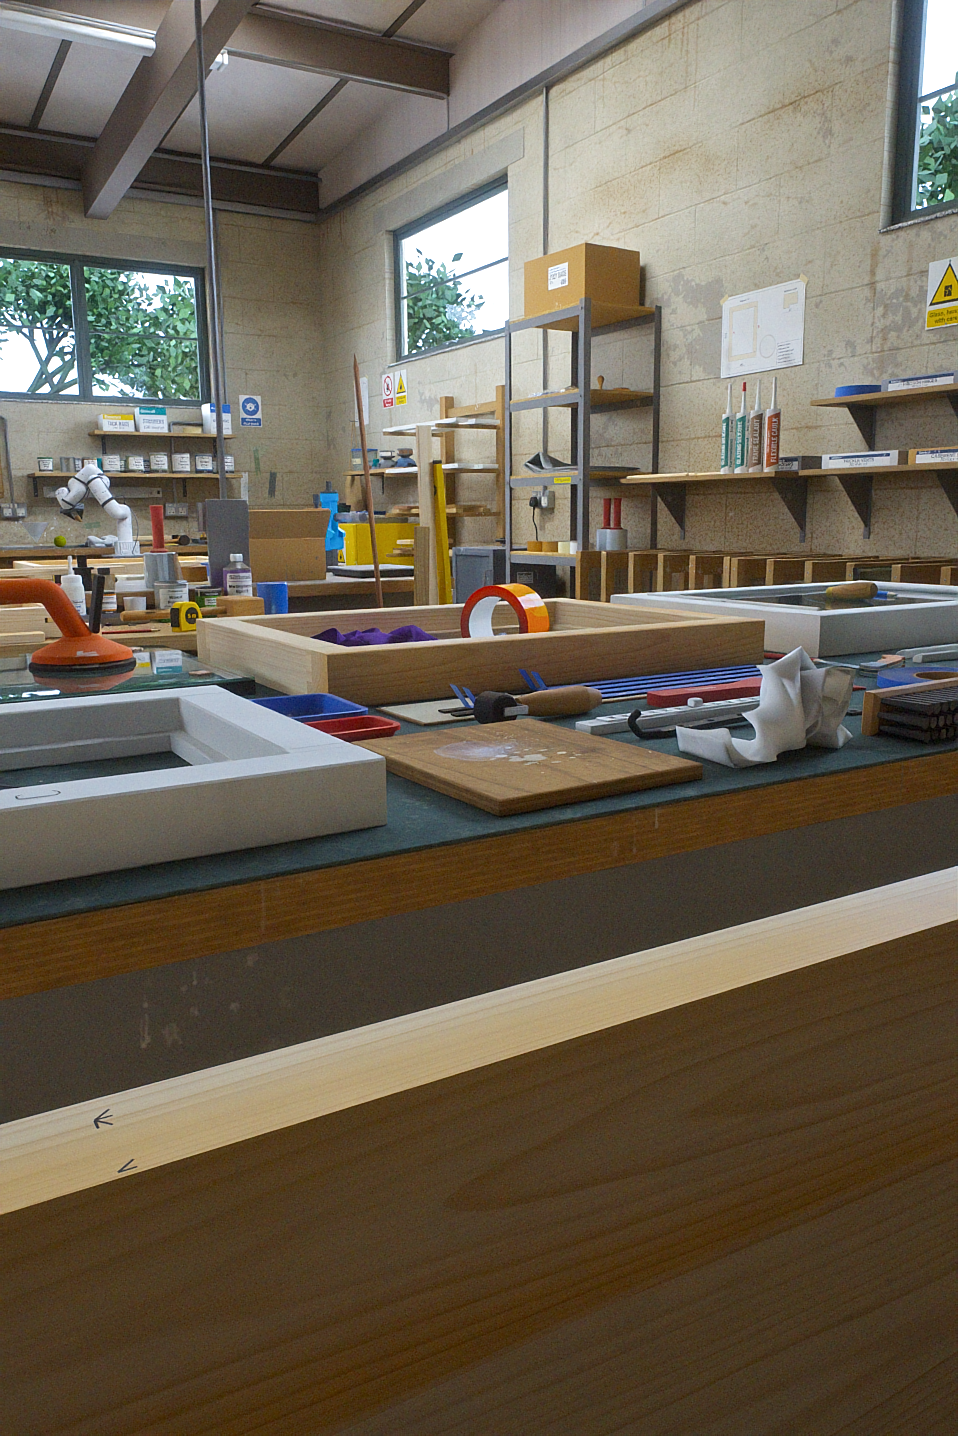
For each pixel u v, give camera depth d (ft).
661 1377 1.410
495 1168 1.142
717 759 2.736
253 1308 1.018
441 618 5.238
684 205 14.226
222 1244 0.990
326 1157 1.033
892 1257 1.638
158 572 10.248
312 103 20.472
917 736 2.954
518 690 3.915
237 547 10.313
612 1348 1.354
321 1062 1.122
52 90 19.386
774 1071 1.349
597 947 2.610
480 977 2.445
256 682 4.162
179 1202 0.962
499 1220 1.157
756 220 13.194
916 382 11.014
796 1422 1.578
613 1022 1.204
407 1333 1.117
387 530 21.109
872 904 1.556
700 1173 1.309
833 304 12.342
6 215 20.940
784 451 13.195
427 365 20.566
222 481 10.214
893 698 3.052
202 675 3.803
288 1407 1.056
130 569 15.712
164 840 1.992
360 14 17.397
